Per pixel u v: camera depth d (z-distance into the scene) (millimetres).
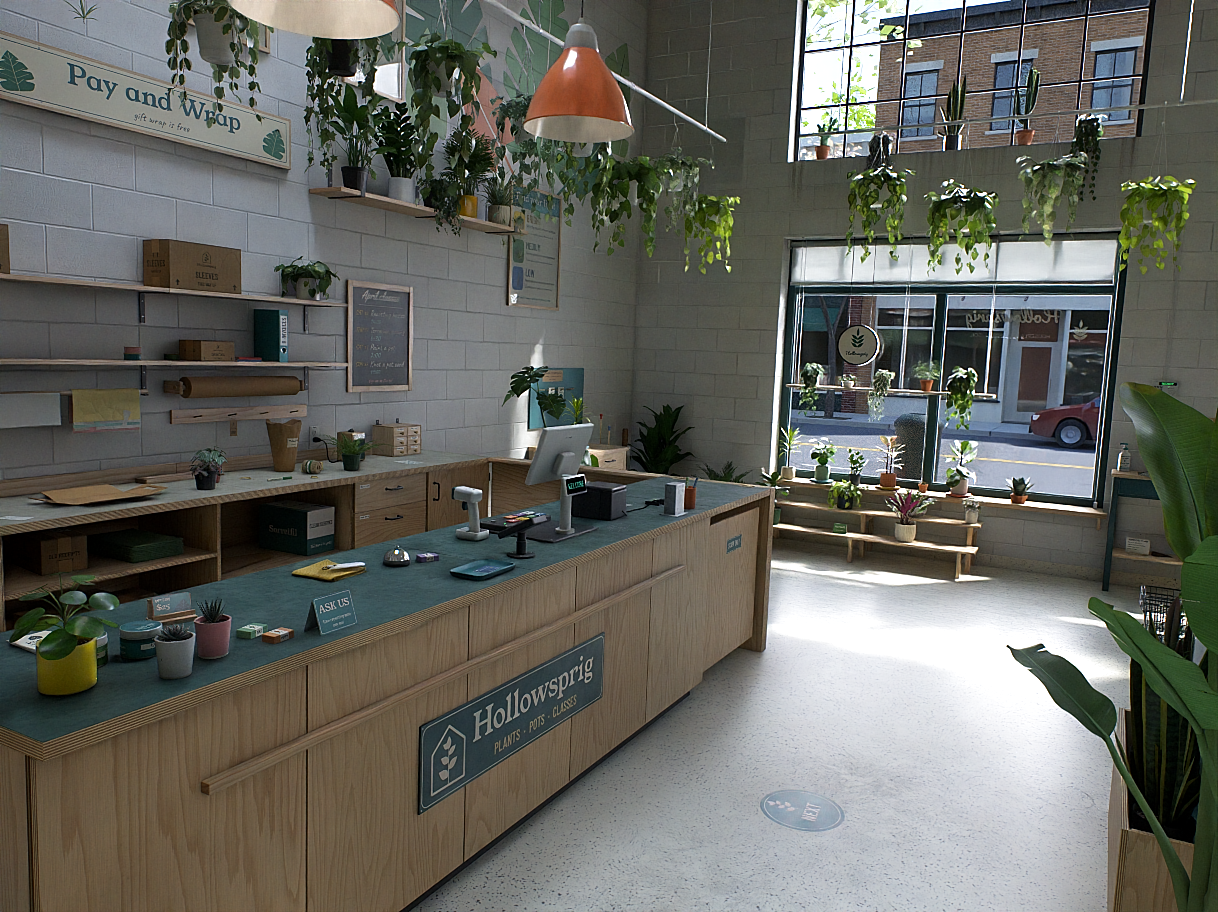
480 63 6230
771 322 7929
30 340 3813
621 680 3511
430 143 4173
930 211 6633
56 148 3838
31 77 3694
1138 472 6560
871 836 3066
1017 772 3592
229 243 4612
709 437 8301
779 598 6035
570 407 7641
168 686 1802
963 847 3021
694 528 4016
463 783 2647
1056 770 3625
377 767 2323
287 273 4867
